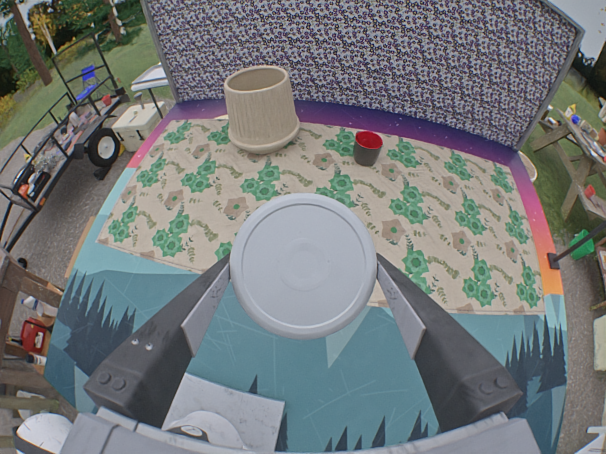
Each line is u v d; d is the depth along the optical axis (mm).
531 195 663
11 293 598
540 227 590
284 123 665
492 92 635
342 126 821
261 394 423
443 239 587
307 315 128
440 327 72
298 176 702
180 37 690
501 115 698
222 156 760
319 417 395
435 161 733
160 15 590
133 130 1744
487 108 702
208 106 934
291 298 130
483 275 527
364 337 479
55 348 426
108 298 522
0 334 472
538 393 329
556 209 1563
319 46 697
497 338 439
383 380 428
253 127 640
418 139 790
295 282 131
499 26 410
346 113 864
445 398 52
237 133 683
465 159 743
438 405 54
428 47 593
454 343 62
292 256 135
